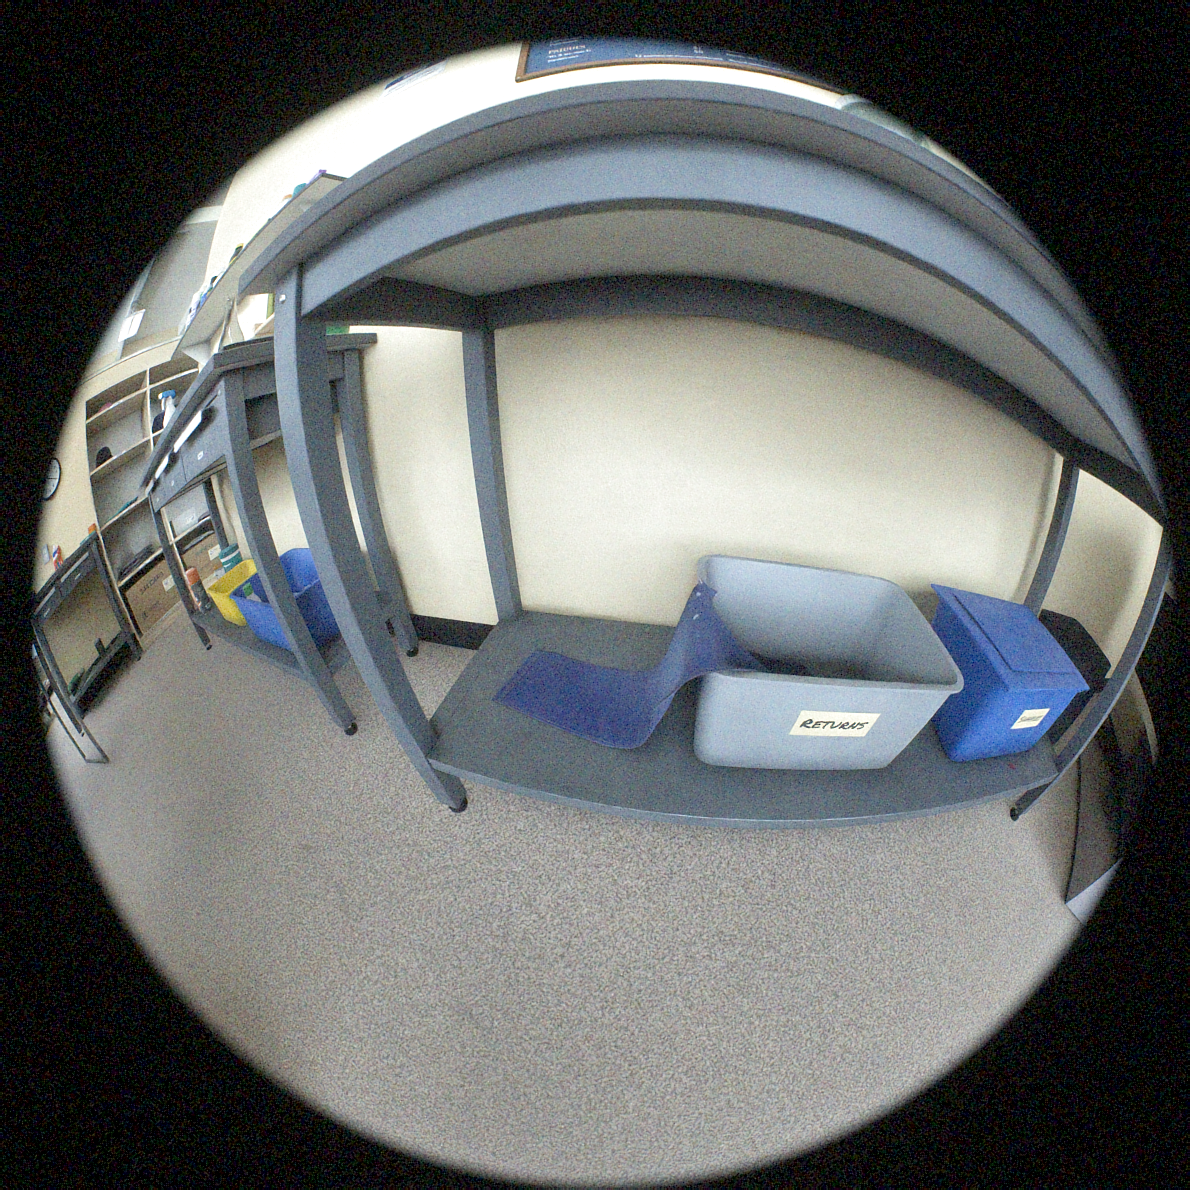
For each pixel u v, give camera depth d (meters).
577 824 0.612
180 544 1.347
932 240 0.063
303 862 0.446
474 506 0.789
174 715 0.646
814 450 0.568
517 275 0.375
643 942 0.417
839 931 0.362
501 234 0.231
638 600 0.835
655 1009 0.311
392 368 0.622
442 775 0.547
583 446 0.669
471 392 0.549
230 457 0.354
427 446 0.724
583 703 0.604
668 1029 0.276
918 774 0.410
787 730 0.415
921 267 0.089
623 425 0.631
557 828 0.604
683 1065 0.212
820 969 0.312
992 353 0.208
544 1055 0.235
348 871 0.463
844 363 0.456
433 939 0.393
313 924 0.341
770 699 0.387
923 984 0.187
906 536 0.593
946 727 0.436
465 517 0.809
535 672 0.667
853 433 0.525
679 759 0.509
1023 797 0.355
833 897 0.423
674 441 0.628
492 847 0.563
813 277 0.284
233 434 0.338
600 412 0.625
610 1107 0.145
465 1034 0.249
